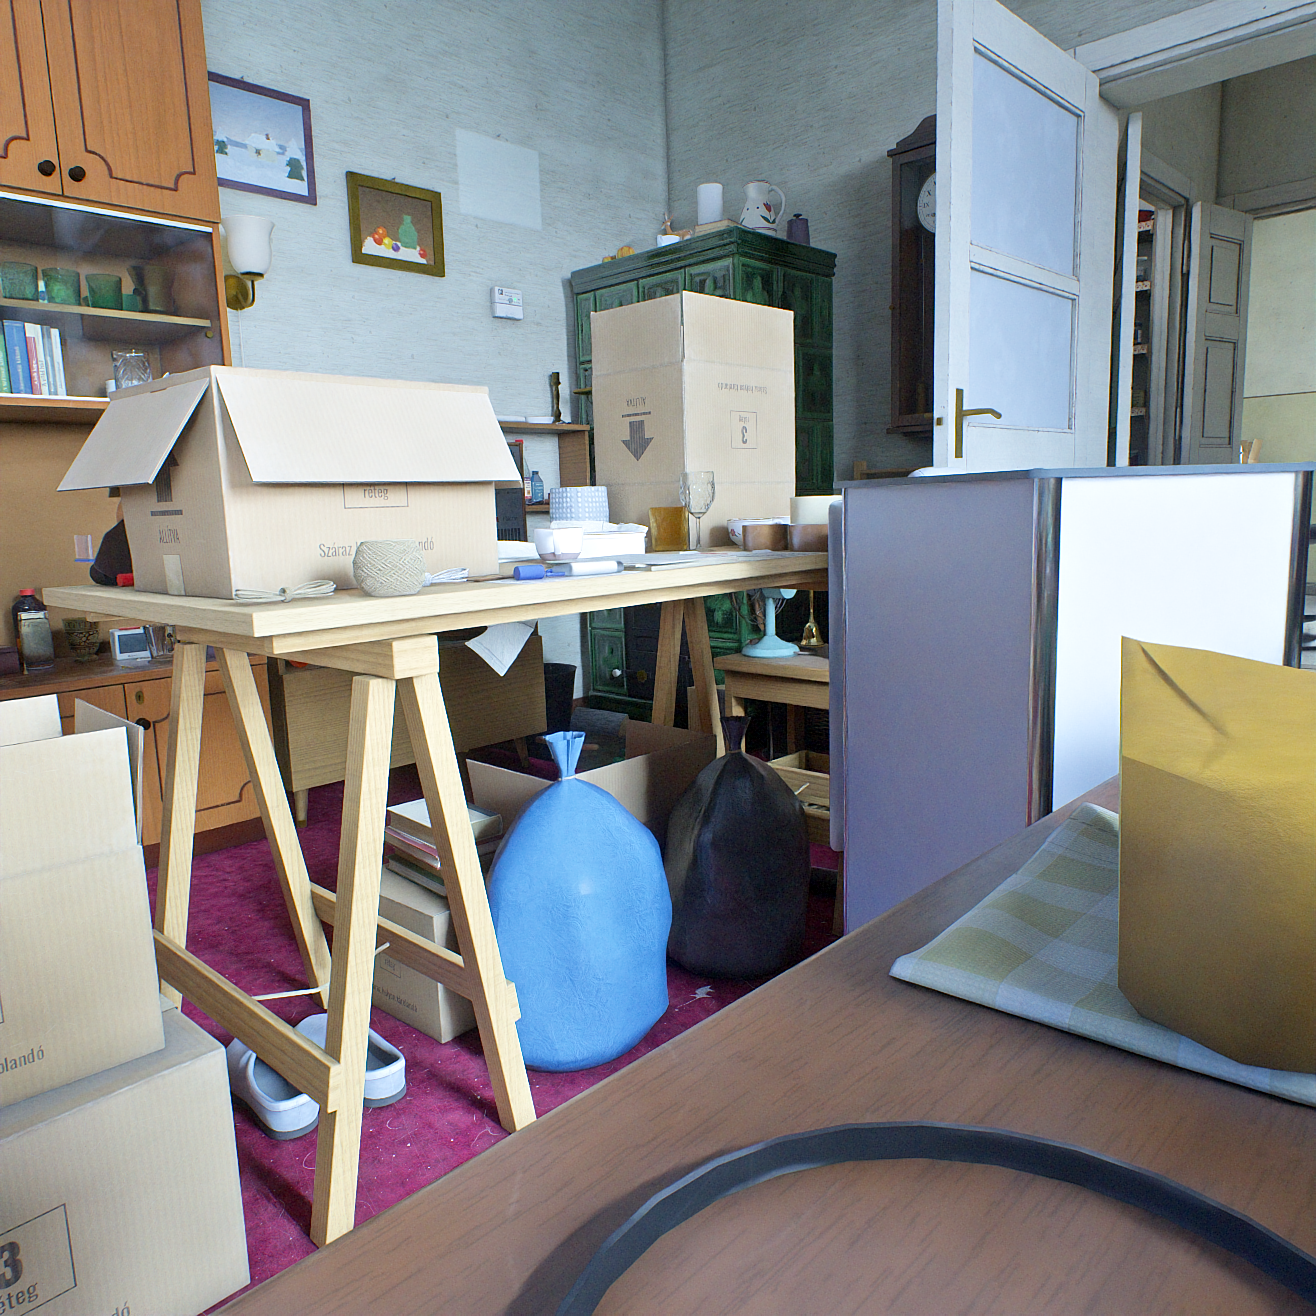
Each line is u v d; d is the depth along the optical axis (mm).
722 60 3851
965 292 2450
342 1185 1165
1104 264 3200
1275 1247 117
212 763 2494
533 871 1457
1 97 2079
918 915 222
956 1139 139
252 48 2872
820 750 3394
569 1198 135
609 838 1508
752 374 2090
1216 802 148
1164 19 2789
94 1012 1017
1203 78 2959
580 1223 130
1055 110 2768
